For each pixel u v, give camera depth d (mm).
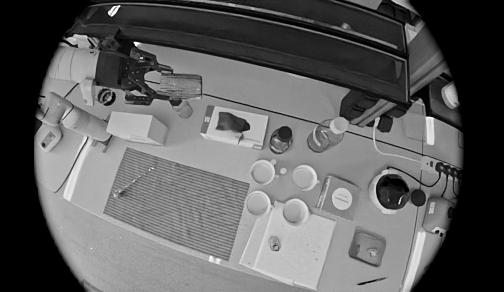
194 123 853
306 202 764
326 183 741
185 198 776
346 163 798
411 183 769
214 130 752
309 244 725
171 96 448
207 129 754
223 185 786
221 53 487
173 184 791
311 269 703
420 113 846
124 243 1564
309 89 882
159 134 772
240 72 909
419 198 709
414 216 736
